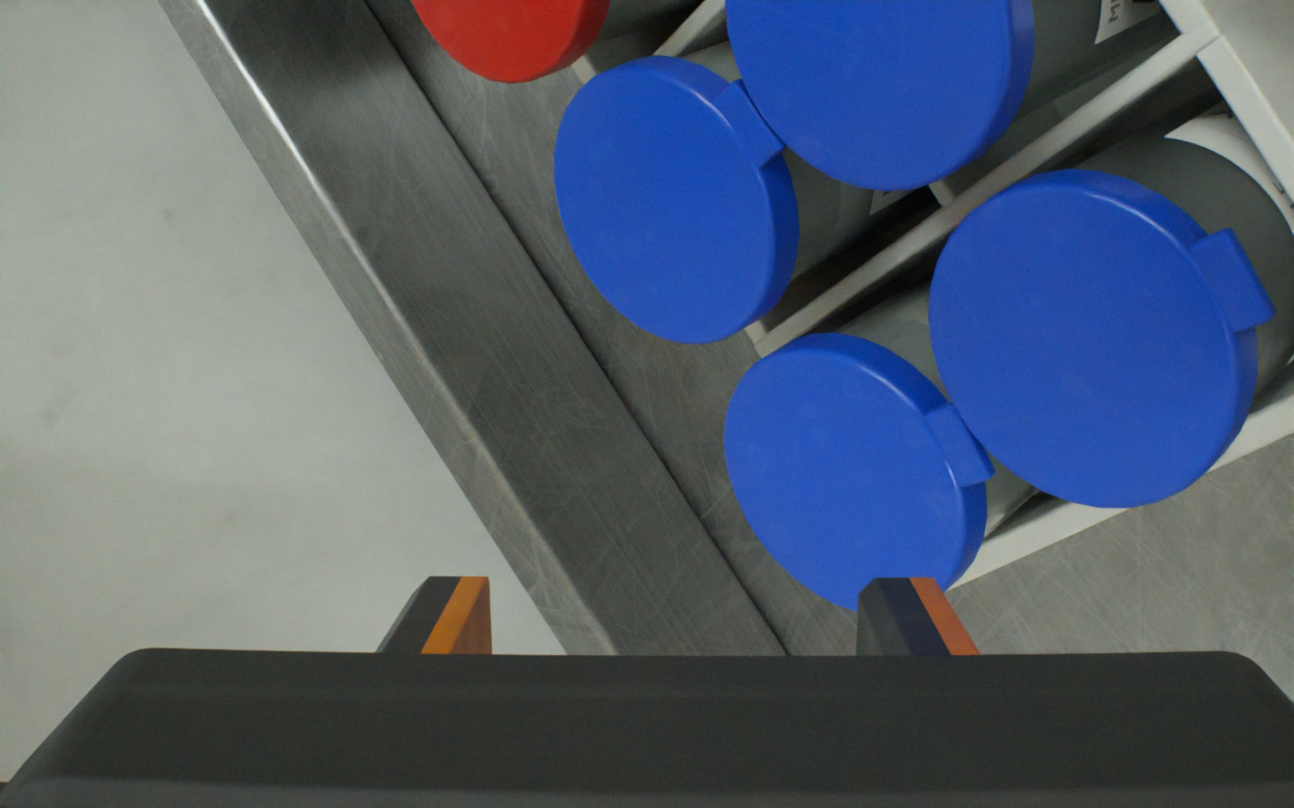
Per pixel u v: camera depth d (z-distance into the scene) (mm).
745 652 417
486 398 404
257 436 448
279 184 411
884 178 236
